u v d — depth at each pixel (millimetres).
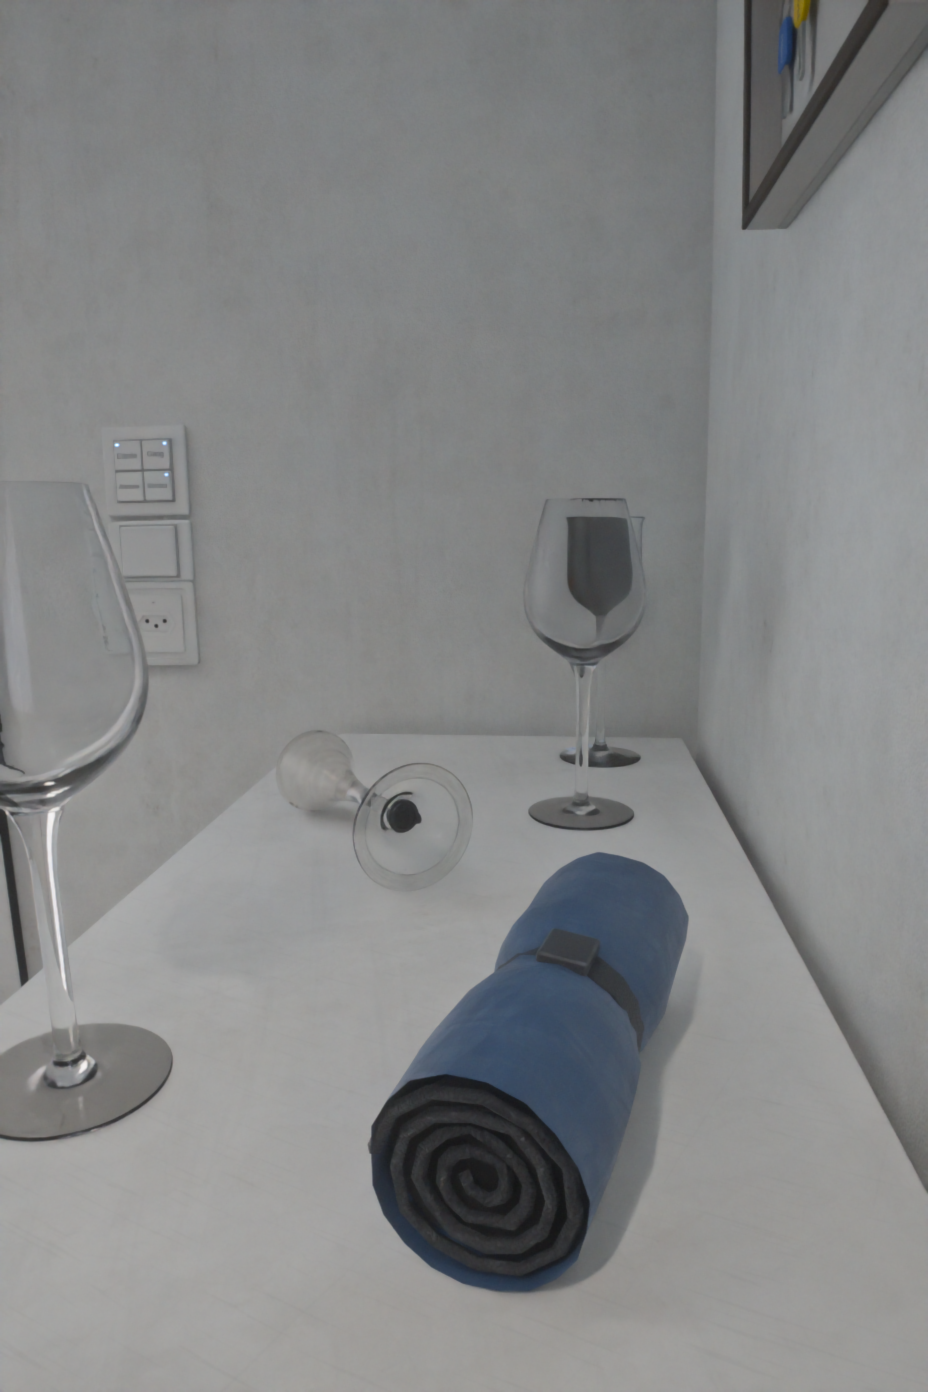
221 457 882
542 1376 214
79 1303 235
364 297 838
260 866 553
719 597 764
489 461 857
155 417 880
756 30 497
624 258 808
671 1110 317
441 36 784
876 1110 313
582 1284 242
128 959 433
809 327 482
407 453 863
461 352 839
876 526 379
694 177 787
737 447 686
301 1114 317
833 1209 267
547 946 301
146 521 896
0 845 1019
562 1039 252
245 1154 296
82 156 836
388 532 880
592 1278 244
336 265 834
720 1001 390
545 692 896
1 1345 221
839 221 425
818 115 372
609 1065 258
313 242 832
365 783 728
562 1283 243
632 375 828
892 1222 261
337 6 787
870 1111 313
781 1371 213
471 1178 240
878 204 370
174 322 860
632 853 569
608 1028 271
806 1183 279
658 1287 241
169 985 408
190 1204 273
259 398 866
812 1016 376
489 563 876
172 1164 291
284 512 886
